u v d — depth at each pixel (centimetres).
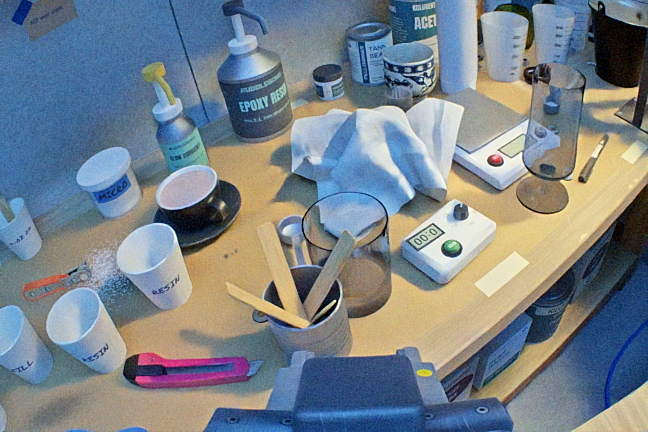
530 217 54.1
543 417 113.5
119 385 45.3
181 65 76.4
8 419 41.9
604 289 119.0
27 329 43.7
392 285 50.5
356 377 11.6
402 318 47.1
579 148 62.2
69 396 44.4
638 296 134.2
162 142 66.6
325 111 79.9
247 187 67.6
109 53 67.7
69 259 62.3
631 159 58.3
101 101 71.2
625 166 57.6
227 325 49.9
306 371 12.2
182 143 66.9
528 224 53.3
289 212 62.1
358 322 47.7
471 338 43.7
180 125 66.4
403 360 12.5
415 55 78.0
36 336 45.9
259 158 72.5
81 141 72.6
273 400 16.5
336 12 87.5
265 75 68.8
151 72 60.1
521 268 48.7
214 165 73.3
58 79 64.6
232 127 81.3
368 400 10.3
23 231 61.2
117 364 46.8
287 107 75.4
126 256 50.7
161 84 57.1
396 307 48.2
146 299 54.4
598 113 68.1
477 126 64.6
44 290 56.5
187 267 57.5
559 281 103.9
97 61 67.2
